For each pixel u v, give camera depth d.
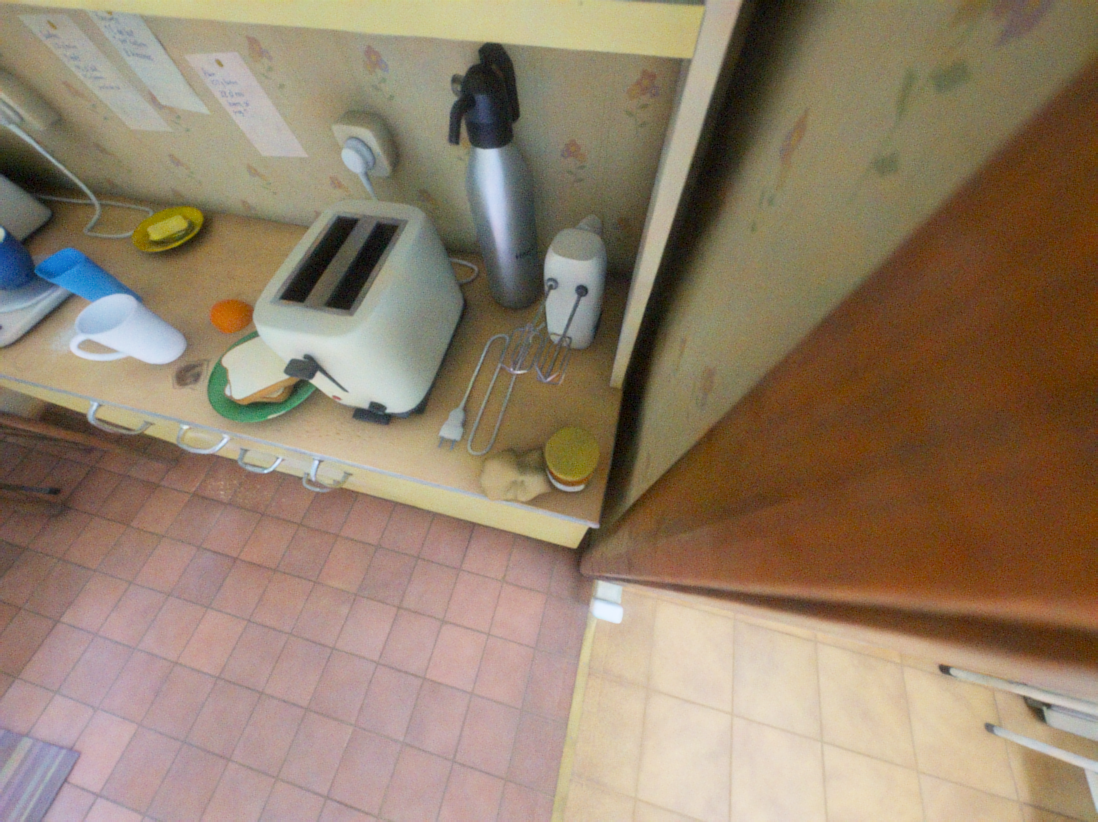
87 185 0.791
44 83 0.585
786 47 0.213
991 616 0.051
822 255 0.124
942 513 0.053
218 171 0.663
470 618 1.163
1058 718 0.951
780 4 0.247
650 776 0.986
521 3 0.194
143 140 0.641
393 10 0.210
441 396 0.551
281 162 0.611
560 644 1.126
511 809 0.964
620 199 0.524
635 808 0.960
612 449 0.510
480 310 0.625
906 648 0.110
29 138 0.626
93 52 0.515
